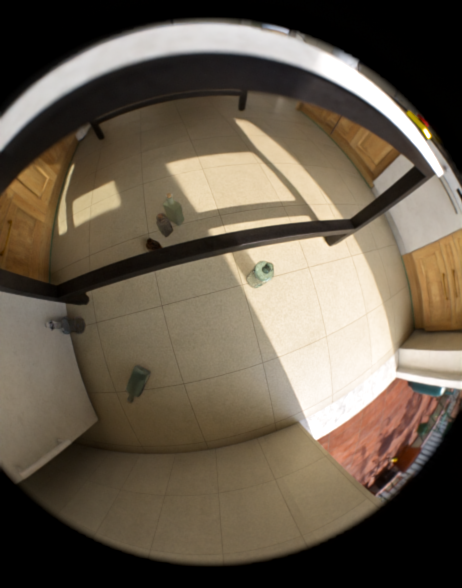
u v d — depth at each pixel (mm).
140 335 688
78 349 669
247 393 658
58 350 521
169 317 700
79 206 782
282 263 738
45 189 577
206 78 64
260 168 821
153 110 957
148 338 687
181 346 685
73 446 530
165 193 785
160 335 690
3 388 175
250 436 622
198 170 810
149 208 772
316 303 715
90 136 918
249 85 73
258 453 505
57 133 63
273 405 648
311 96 73
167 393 654
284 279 728
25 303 392
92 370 657
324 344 688
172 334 691
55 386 423
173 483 380
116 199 783
